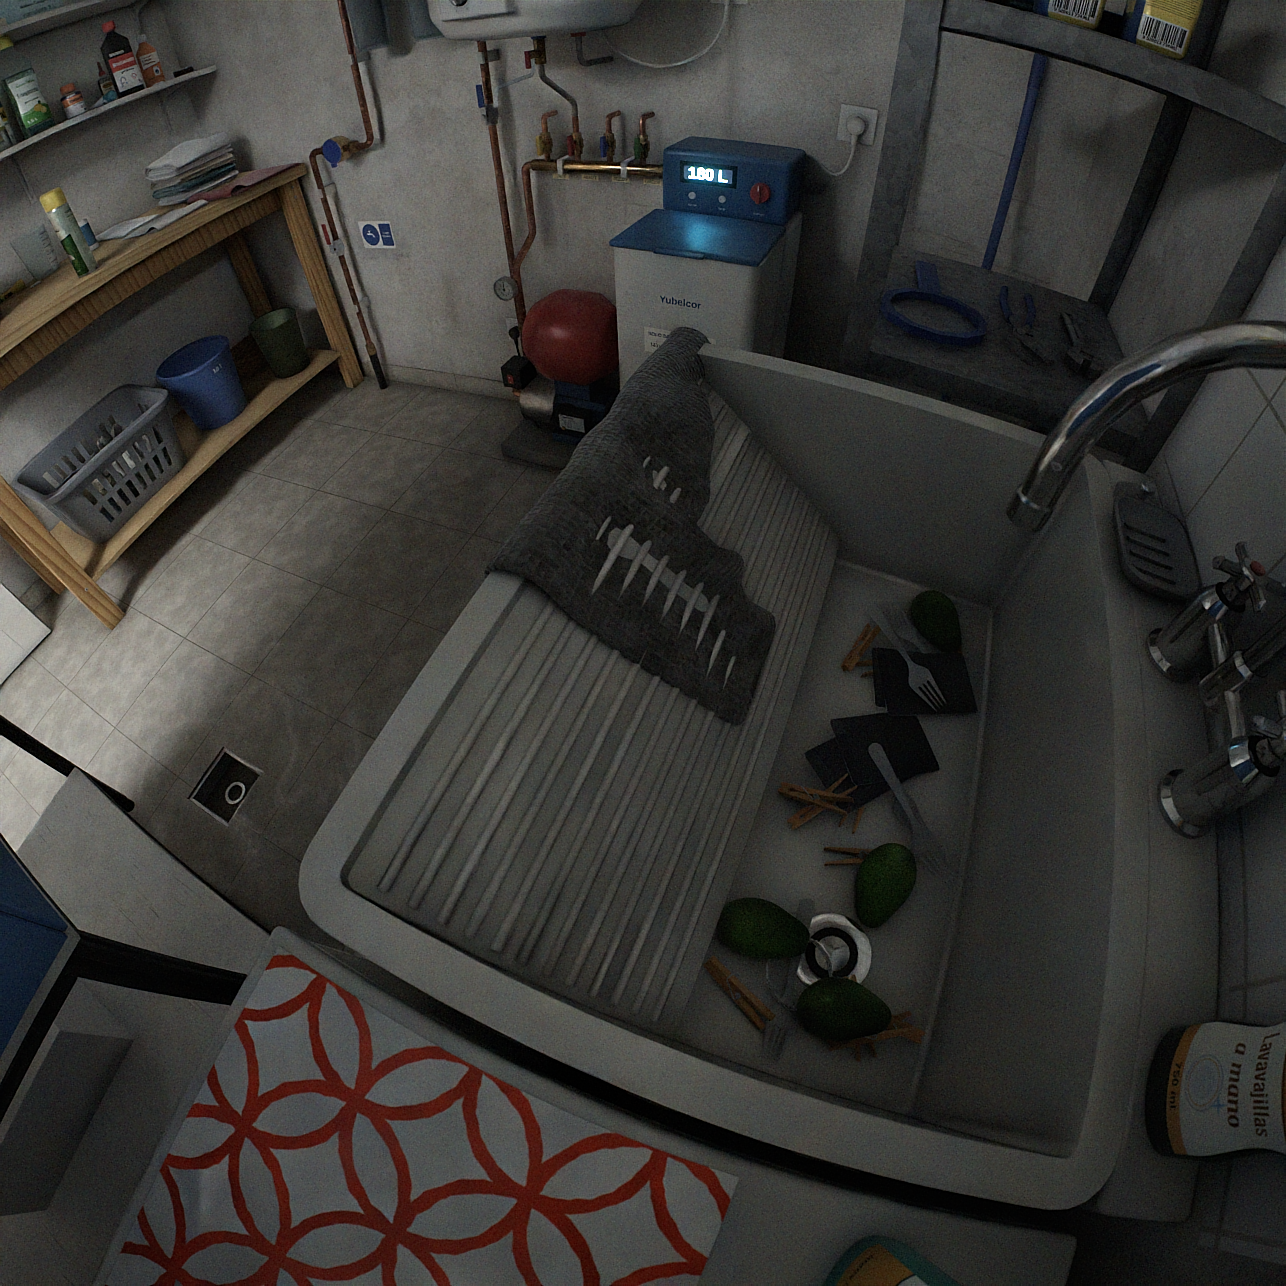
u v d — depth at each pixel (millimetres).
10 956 274
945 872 590
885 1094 467
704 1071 279
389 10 1105
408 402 2158
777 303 1297
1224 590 354
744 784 584
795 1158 325
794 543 724
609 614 524
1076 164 933
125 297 1272
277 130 1476
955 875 587
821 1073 483
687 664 569
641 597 552
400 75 1259
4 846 354
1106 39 308
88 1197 573
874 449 680
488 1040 346
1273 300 365
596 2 790
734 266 1033
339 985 325
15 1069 284
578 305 1495
